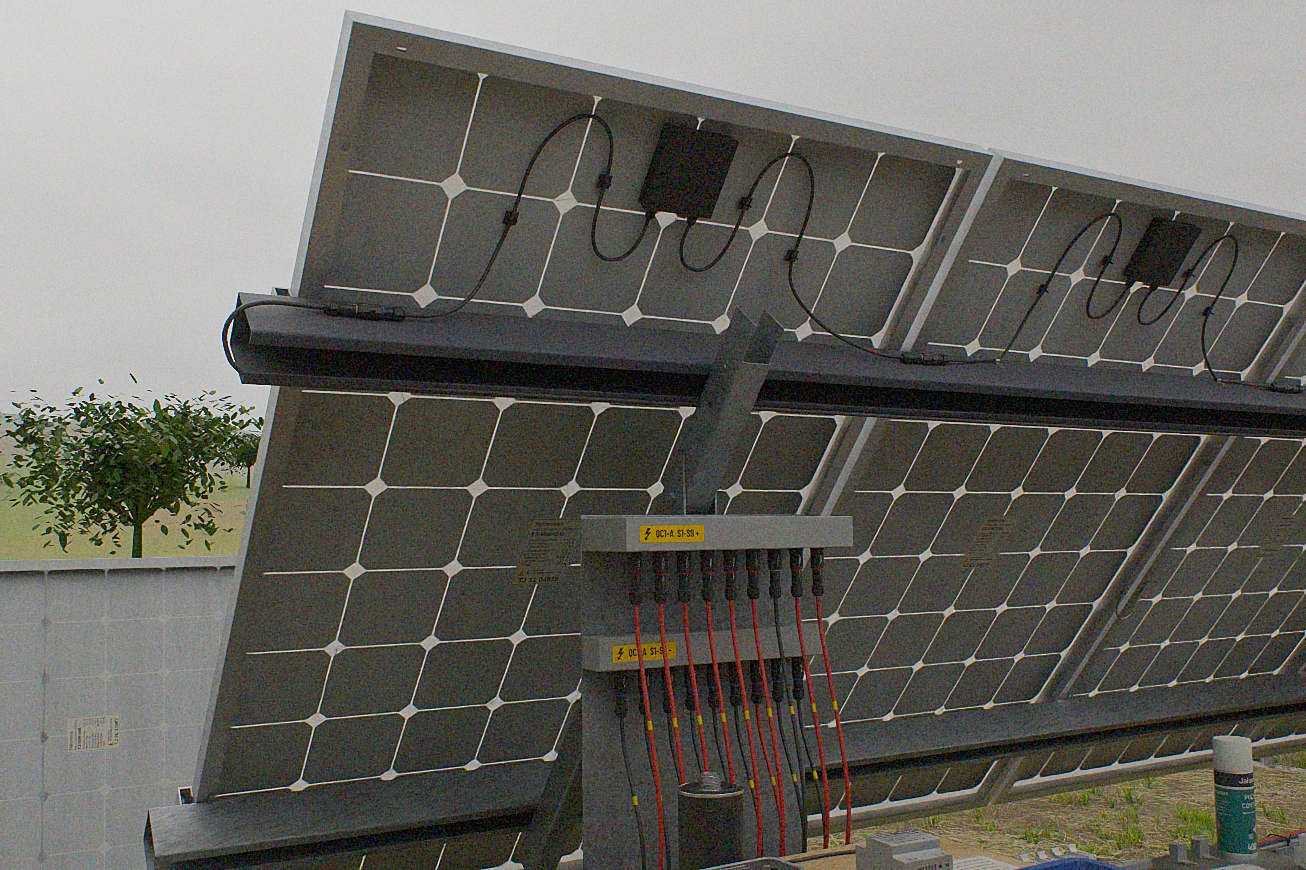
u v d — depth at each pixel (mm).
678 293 1788
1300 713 3407
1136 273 2161
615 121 1580
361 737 2059
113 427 41515
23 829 3316
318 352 1538
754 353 1710
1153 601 2950
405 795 2072
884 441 2179
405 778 2104
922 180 1858
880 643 2556
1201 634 3164
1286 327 2472
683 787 1412
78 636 3490
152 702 3551
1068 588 2747
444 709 2105
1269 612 3258
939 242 1895
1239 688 3282
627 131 1596
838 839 4971
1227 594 3093
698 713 1588
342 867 2241
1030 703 2992
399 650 1976
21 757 3351
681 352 1714
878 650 2569
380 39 1354
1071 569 2704
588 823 1640
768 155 1712
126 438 39366
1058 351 2237
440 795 2096
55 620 3469
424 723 2105
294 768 2035
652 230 1704
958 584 2550
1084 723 2906
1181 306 2313
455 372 1608
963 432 2259
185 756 3564
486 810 2102
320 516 1752
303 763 2037
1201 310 2347
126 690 3522
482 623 2020
